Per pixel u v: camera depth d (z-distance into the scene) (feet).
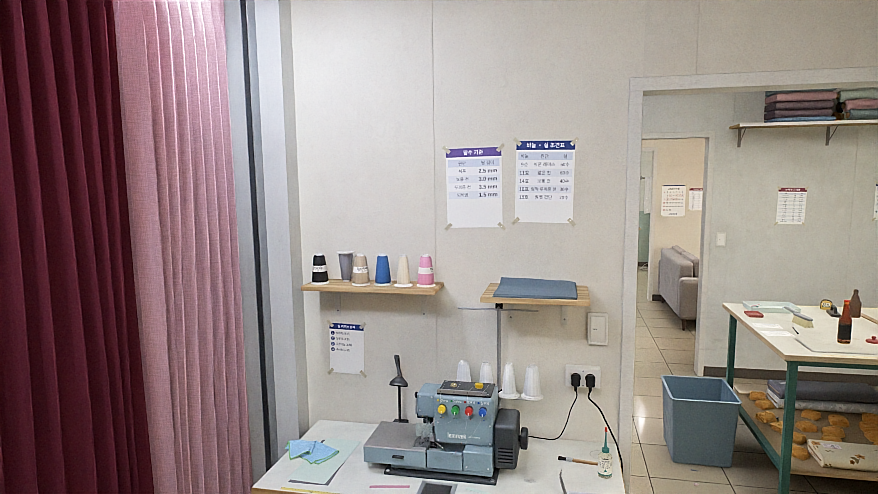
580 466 6.660
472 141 7.120
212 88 6.688
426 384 6.858
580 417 7.296
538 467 6.650
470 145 7.131
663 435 12.985
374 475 6.521
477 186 7.178
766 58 6.323
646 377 16.667
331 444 7.266
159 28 5.855
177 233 6.057
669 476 11.236
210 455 6.756
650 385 16.033
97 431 5.208
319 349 7.941
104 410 5.175
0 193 4.242
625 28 6.582
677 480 11.087
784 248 15.815
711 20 6.387
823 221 15.524
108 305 5.177
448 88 7.095
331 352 7.906
